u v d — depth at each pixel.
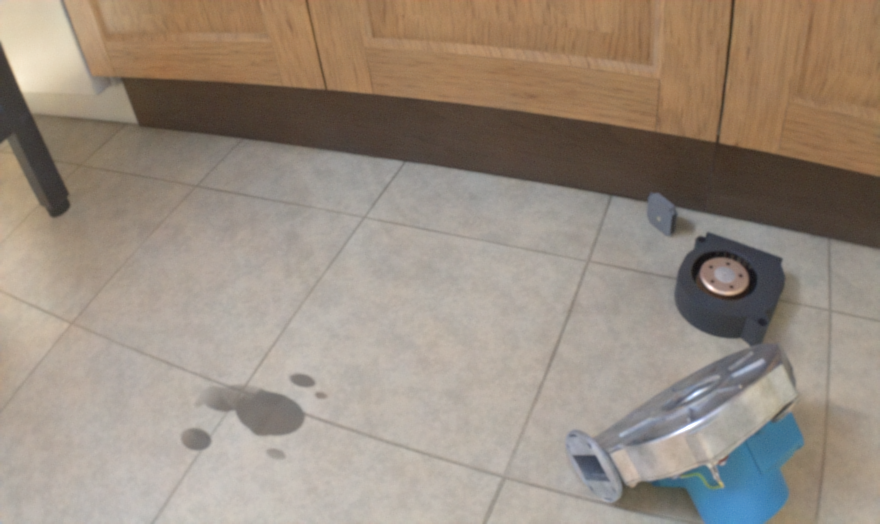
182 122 1.159
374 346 0.767
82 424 0.721
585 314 0.764
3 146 1.278
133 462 0.678
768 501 0.493
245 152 1.095
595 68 0.724
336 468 0.656
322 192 0.987
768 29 0.605
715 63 0.657
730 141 0.711
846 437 0.594
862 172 0.657
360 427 0.689
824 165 0.735
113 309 0.859
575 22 0.696
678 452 0.480
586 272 0.811
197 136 1.158
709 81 0.674
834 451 0.586
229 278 0.877
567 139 0.875
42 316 0.865
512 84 0.782
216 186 1.035
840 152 0.655
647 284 0.785
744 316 0.684
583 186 0.916
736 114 0.685
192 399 0.736
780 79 0.635
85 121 1.284
